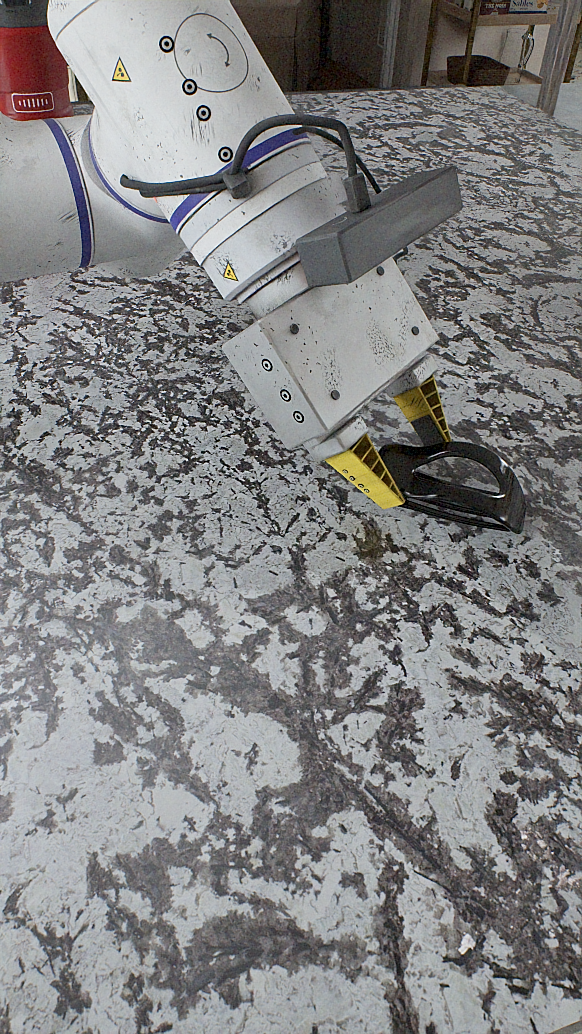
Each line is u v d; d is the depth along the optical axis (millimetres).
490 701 411
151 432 575
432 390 535
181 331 688
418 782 375
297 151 441
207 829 353
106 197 513
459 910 331
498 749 390
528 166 1056
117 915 325
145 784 368
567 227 901
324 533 502
